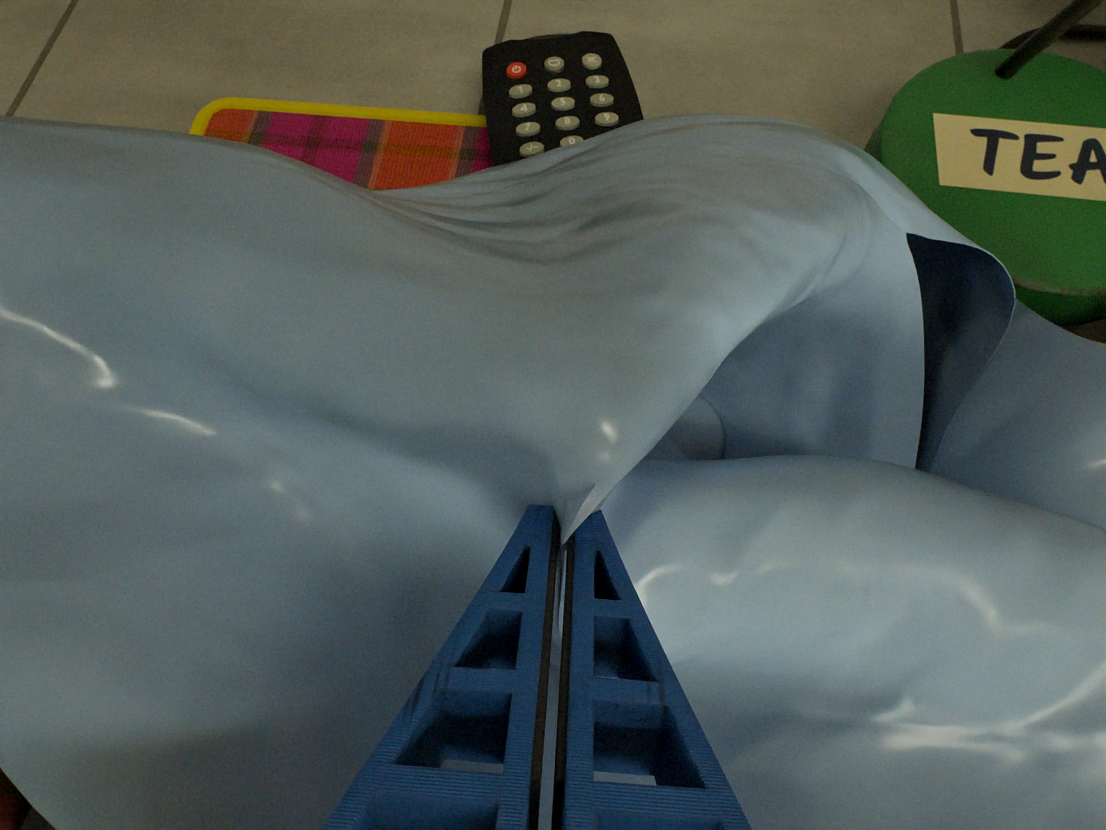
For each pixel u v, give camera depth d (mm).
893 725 133
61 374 116
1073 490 170
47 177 112
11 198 110
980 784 126
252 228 114
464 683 86
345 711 112
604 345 108
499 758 92
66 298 114
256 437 127
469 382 107
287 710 108
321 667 116
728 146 162
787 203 147
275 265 112
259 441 127
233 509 126
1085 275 225
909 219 178
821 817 127
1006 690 128
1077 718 124
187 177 118
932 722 131
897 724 133
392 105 312
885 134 250
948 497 137
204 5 339
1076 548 133
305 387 114
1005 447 179
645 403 106
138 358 120
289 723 107
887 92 310
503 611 97
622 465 104
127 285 112
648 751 89
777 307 148
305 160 296
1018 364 185
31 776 96
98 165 116
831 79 314
